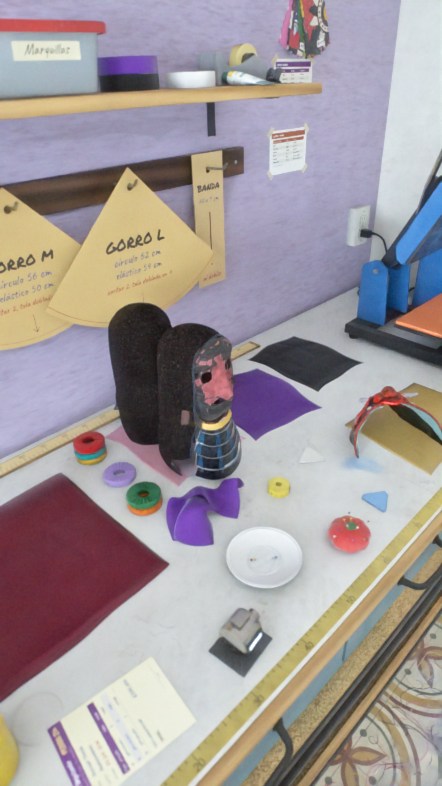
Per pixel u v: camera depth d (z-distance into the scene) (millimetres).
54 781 552
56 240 909
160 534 852
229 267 1325
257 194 1297
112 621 718
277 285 1496
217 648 675
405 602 1182
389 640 1129
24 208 848
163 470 989
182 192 1130
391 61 1480
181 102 795
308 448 1026
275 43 1155
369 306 1424
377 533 839
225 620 714
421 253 1203
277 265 1461
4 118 627
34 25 641
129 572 784
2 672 655
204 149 1128
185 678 646
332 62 1308
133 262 1023
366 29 1352
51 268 923
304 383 1246
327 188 1491
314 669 656
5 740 532
